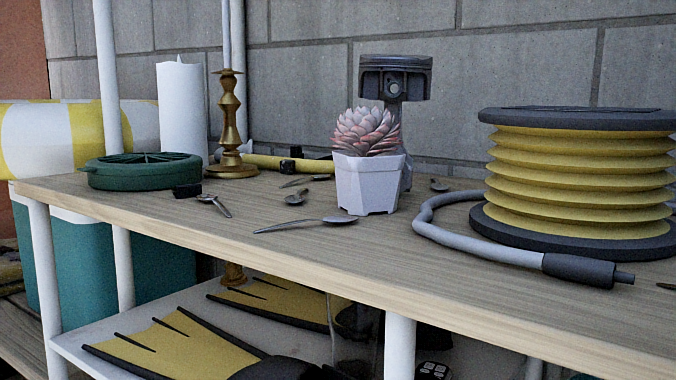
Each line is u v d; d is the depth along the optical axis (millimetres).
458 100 768
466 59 751
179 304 898
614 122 374
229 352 714
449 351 742
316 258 399
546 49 681
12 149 775
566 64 669
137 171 643
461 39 751
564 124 387
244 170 758
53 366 787
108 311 944
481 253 392
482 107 747
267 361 607
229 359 695
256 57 1017
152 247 996
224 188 679
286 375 576
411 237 458
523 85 706
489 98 739
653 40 605
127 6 1266
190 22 1126
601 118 376
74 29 1453
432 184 686
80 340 767
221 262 1191
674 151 609
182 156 735
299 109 968
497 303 317
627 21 623
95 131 822
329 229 482
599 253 391
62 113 808
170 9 1162
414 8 790
